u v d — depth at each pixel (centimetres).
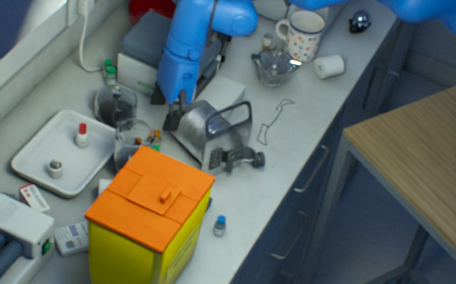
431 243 321.3
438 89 379.1
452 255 206.0
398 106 368.8
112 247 168.1
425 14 190.3
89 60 227.0
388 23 252.2
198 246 191.4
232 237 194.1
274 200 202.7
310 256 254.3
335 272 307.5
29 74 212.6
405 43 359.2
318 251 252.2
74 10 211.0
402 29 291.7
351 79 234.0
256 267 221.3
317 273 306.3
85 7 210.1
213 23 187.3
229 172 203.1
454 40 368.0
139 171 174.5
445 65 374.7
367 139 223.1
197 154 202.3
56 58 221.8
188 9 185.9
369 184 337.3
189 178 174.8
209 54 214.4
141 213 167.5
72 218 192.4
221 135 197.8
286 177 207.9
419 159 220.5
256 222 197.7
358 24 245.8
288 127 219.1
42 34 203.7
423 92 376.6
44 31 204.0
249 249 192.6
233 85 221.8
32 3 133.4
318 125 220.9
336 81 232.8
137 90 221.7
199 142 201.2
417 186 214.3
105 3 234.3
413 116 230.9
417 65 380.4
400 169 217.5
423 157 221.2
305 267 258.2
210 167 201.7
